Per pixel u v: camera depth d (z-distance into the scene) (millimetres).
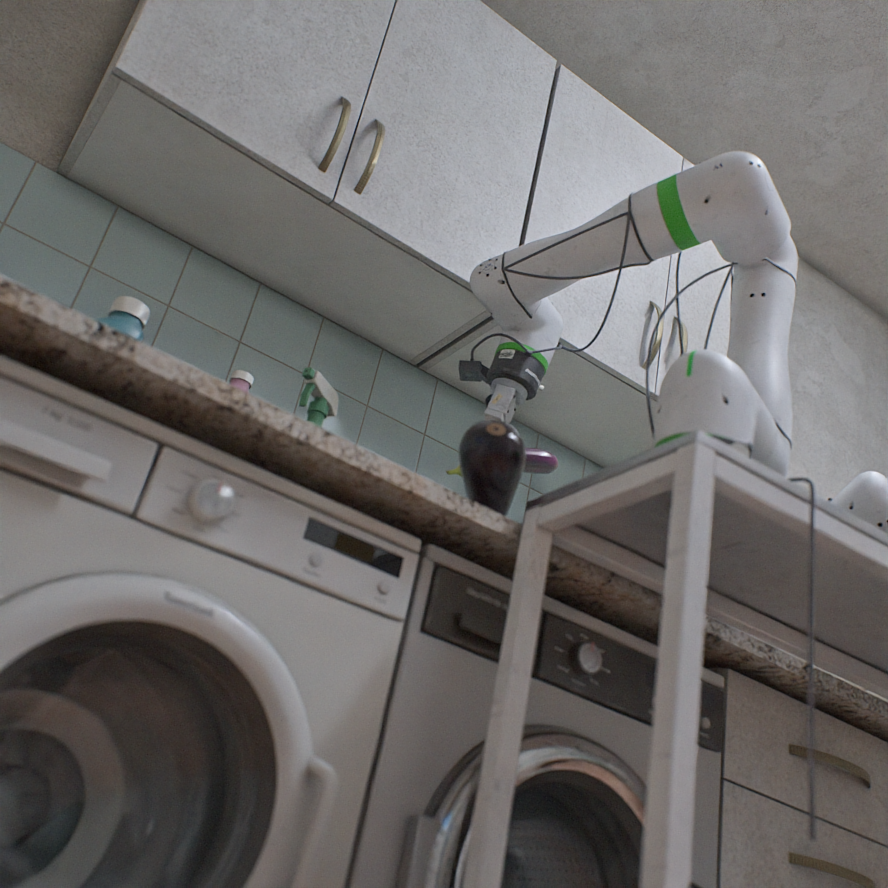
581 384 2185
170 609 1124
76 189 1908
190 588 1157
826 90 2755
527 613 1343
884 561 1304
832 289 3382
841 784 1752
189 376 1209
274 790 1140
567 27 2723
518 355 1857
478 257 1983
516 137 2159
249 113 1764
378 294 2035
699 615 1089
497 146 2115
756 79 2760
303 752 1164
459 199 2001
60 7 2015
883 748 1847
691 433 1192
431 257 1910
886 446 3273
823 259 3313
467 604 1411
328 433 1297
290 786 1143
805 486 2960
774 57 2694
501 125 2142
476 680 1386
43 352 1195
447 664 1366
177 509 1209
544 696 1445
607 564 1472
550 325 1893
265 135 1769
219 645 1149
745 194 1608
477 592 1427
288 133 1800
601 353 2107
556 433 2393
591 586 1521
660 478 1212
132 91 1677
